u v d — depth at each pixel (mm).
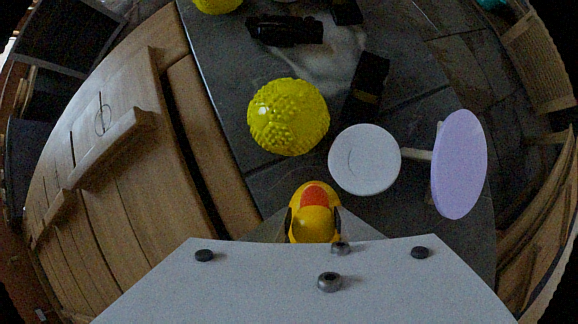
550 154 464
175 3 252
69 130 295
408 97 196
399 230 199
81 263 281
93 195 258
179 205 225
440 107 189
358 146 159
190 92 238
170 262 58
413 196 197
